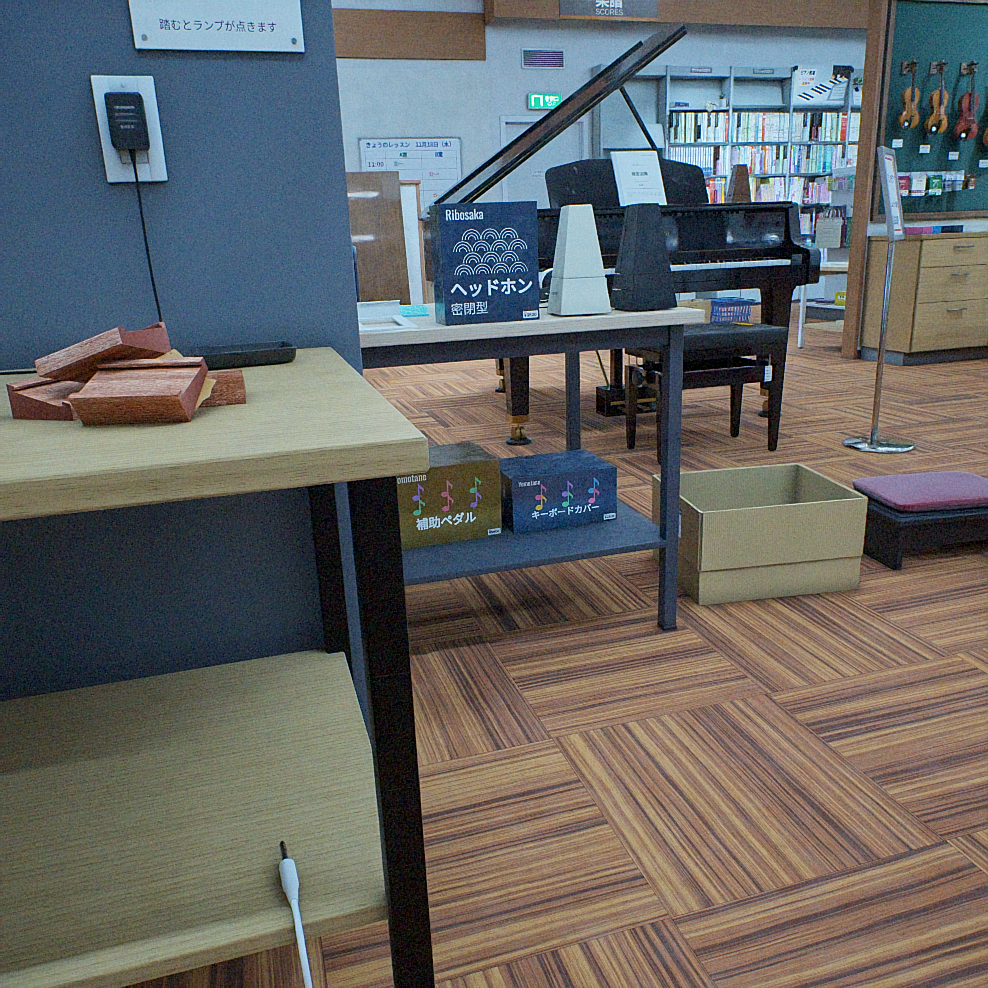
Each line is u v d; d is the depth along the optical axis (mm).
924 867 1196
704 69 9466
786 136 9922
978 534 2262
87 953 728
